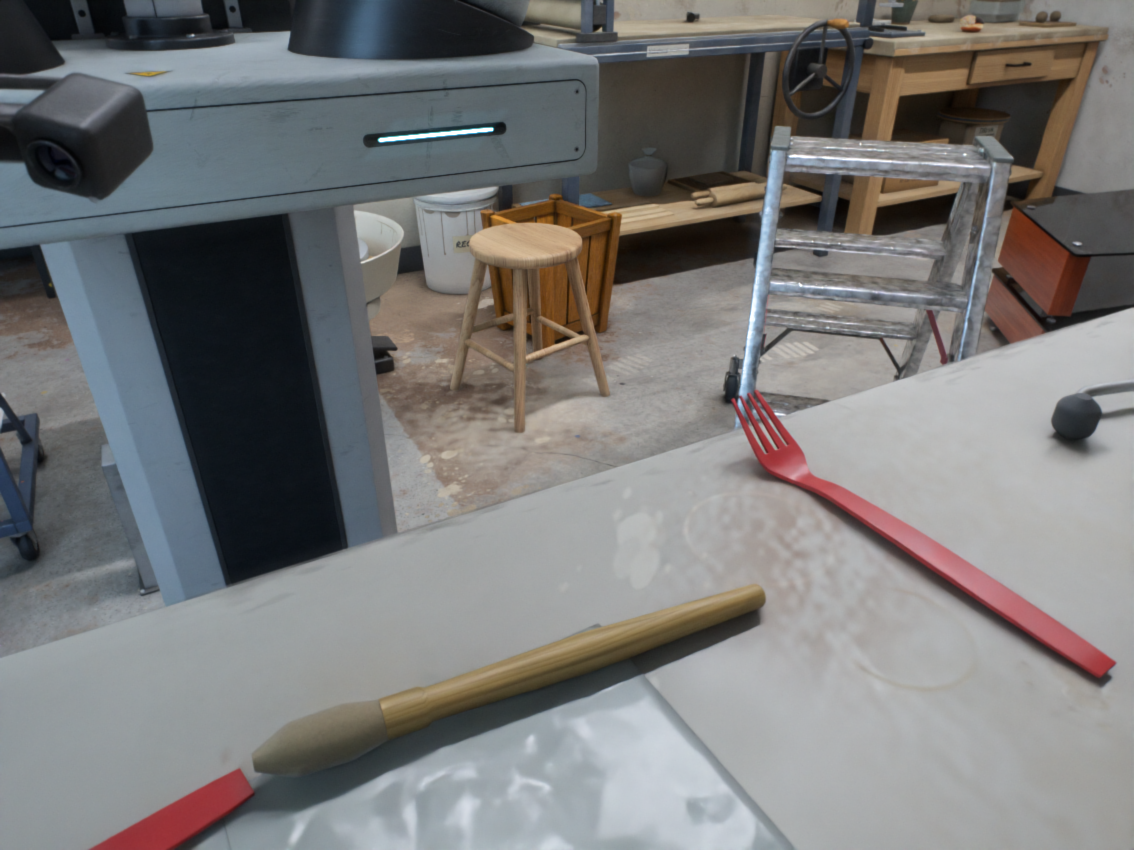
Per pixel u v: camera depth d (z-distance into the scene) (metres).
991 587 0.334
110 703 0.290
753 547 0.365
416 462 1.967
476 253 1.985
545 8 2.558
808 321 1.989
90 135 0.171
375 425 0.944
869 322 1.984
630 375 2.367
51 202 0.432
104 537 1.717
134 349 0.769
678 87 3.311
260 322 0.812
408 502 1.825
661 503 0.394
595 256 2.467
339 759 0.259
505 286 2.554
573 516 0.385
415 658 0.308
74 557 1.660
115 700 0.291
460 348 2.213
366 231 1.960
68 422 2.131
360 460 0.941
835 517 0.385
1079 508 0.391
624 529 0.376
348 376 0.885
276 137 0.469
